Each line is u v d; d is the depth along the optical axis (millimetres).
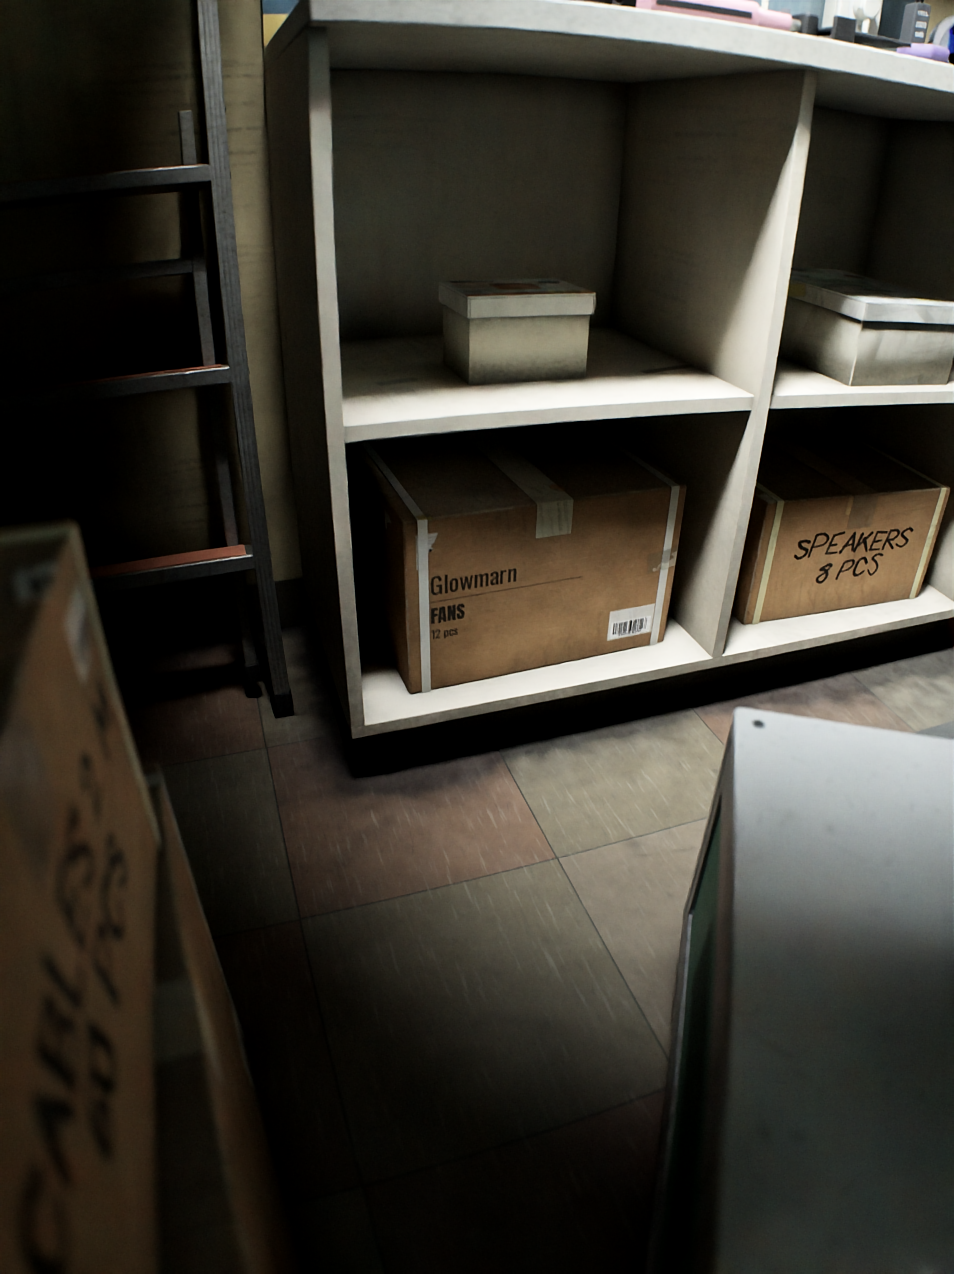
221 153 876
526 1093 708
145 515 1185
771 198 836
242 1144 425
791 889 509
